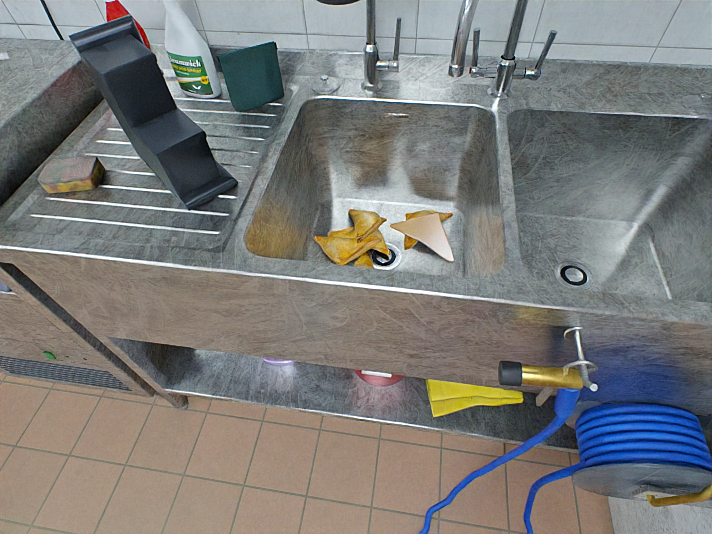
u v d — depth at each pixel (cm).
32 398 147.8
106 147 87.4
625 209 106.4
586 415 86.0
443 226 110.7
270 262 66.1
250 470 131.0
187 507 125.3
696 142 89.6
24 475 132.3
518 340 69.2
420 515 122.1
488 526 119.8
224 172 77.7
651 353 66.0
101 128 91.7
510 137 95.4
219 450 135.0
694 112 86.8
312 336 79.7
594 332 63.8
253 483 128.7
